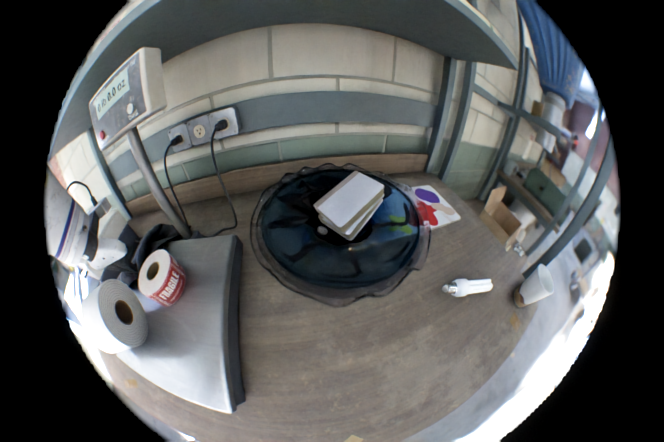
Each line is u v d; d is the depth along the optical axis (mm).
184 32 100
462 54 250
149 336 90
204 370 95
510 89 436
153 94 100
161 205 223
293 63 347
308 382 154
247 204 486
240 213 453
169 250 241
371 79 424
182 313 153
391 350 195
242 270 313
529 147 890
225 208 469
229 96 357
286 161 516
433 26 166
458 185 908
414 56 369
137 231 344
